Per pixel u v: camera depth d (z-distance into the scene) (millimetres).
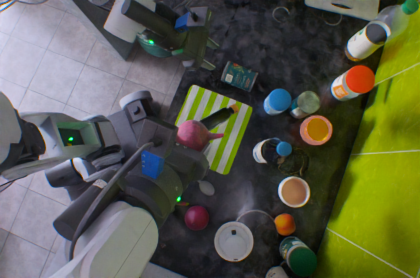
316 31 891
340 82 796
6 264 1572
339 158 838
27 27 1766
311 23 895
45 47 1747
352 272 606
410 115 619
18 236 1594
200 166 452
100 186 326
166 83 1715
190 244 805
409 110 630
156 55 1621
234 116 851
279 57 880
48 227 1601
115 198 361
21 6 1786
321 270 740
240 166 835
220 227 796
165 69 1726
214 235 809
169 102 1699
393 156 625
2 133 460
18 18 1775
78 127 934
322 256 765
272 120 853
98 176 1334
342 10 889
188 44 615
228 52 882
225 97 858
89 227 315
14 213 1611
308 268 687
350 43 838
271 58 879
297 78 871
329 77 871
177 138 521
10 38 1756
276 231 810
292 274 794
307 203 820
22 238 1593
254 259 799
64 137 863
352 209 710
